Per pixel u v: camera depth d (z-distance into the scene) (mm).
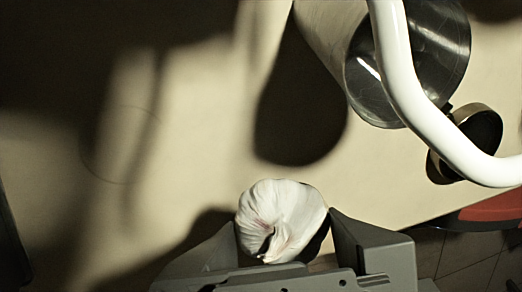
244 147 326
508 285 2124
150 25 263
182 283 161
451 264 1859
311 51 301
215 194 340
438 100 228
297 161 346
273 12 280
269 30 285
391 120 228
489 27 331
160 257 358
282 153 338
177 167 319
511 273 2113
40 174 292
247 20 278
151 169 314
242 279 157
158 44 270
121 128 292
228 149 323
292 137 333
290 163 345
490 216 890
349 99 207
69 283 348
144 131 298
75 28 251
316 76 312
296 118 325
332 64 221
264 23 282
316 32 238
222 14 272
